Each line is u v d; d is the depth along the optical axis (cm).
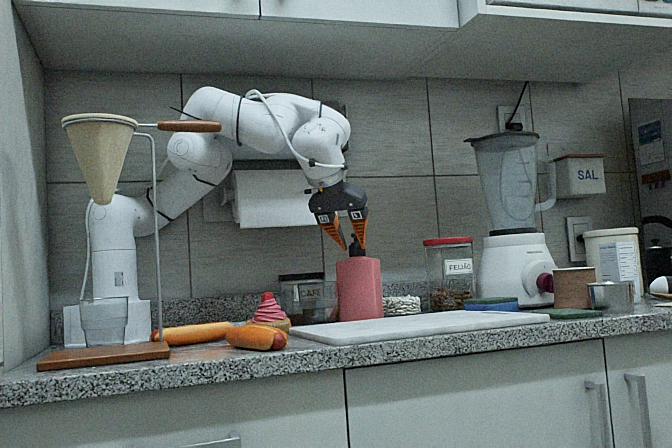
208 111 111.0
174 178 126.3
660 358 104.7
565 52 141.3
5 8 94.0
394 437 89.0
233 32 116.9
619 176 172.0
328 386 86.8
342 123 110.5
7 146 91.3
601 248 133.4
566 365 98.9
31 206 108.7
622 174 172.4
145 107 134.9
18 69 102.1
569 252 163.9
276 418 84.2
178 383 78.9
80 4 101.2
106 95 132.7
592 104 171.6
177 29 113.7
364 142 149.7
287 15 111.7
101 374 76.3
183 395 80.9
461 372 93.2
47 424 75.8
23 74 106.4
